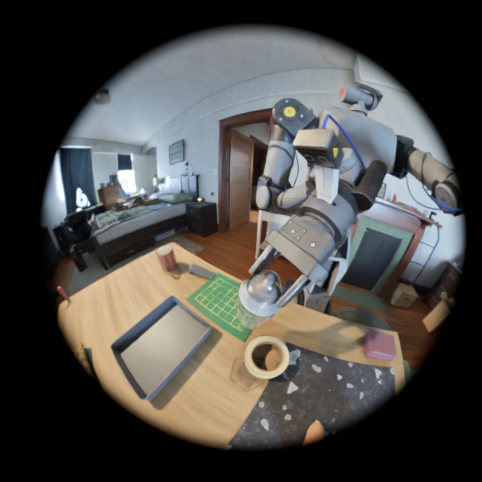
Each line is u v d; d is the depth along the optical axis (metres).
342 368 0.171
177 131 2.190
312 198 0.173
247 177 2.683
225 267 1.618
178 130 2.156
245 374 0.188
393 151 0.168
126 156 2.820
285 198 0.325
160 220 1.920
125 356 0.141
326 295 0.430
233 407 0.116
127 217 1.468
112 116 0.979
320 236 0.158
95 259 1.241
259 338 0.248
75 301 0.173
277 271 1.606
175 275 0.457
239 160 2.254
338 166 0.103
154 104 1.282
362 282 1.218
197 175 2.277
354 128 0.182
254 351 0.242
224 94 1.366
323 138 0.081
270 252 0.208
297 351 0.237
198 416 0.085
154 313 0.273
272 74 0.928
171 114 1.875
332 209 0.149
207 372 0.182
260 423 0.085
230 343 0.258
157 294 0.356
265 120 1.381
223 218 2.438
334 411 0.081
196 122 1.857
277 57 0.603
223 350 0.238
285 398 0.134
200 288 0.415
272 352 0.240
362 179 0.139
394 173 0.238
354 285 1.295
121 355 0.138
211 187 2.297
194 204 2.138
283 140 0.297
